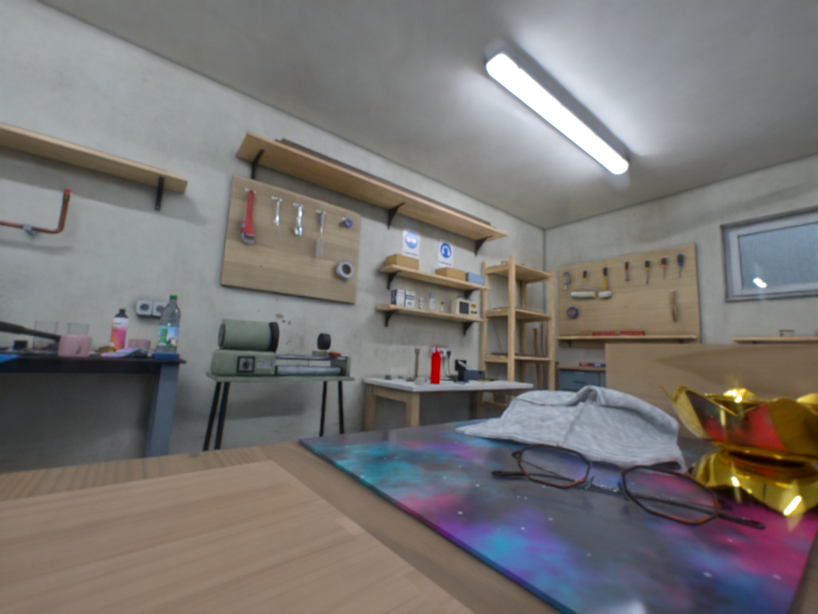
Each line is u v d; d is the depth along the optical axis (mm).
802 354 404
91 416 1664
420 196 2661
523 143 2555
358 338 2570
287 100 2233
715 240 2910
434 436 400
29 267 1575
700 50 1740
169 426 1356
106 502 167
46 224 1619
